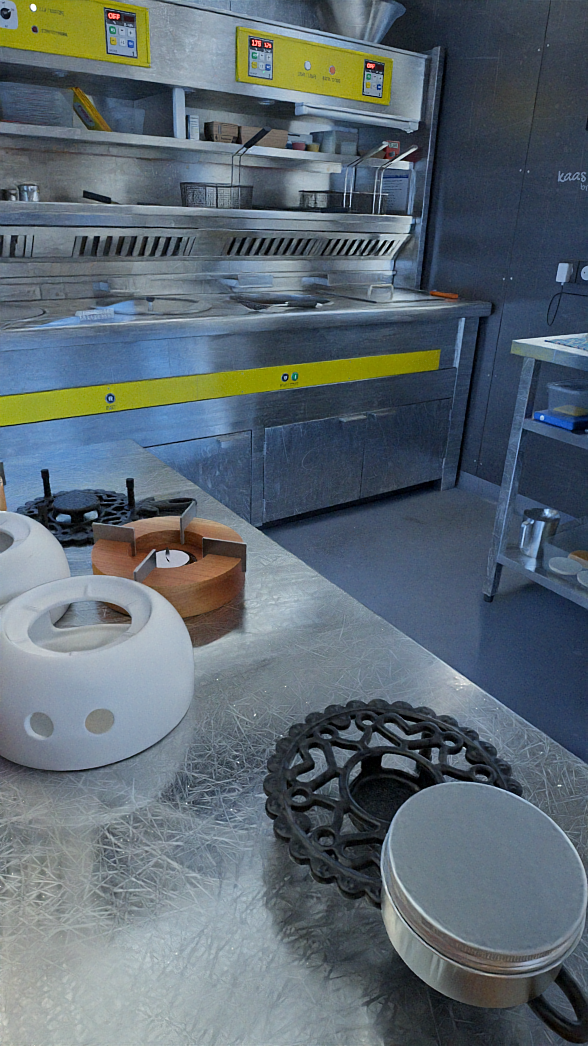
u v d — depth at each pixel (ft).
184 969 0.993
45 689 1.284
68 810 1.250
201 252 8.740
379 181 10.557
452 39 9.144
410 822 0.948
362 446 9.349
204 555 1.984
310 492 9.113
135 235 7.981
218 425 7.875
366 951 1.028
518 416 6.715
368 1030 0.925
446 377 9.800
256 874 1.143
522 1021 0.941
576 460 9.013
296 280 9.825
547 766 1.396
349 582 7.954
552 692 6.215
